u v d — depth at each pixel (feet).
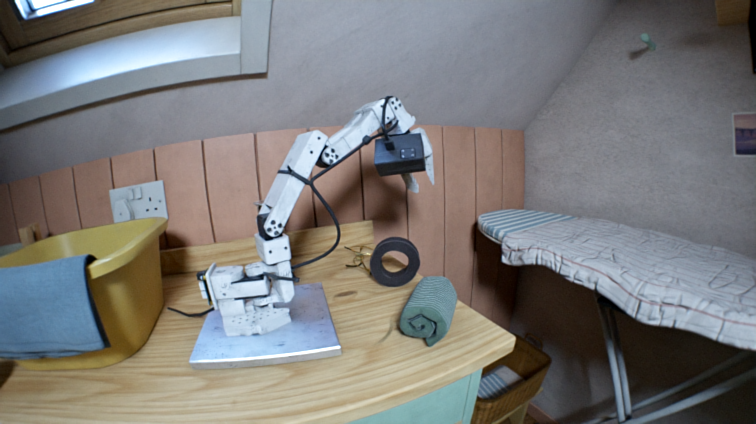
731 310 0.543
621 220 2.015
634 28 1.439
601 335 2.215
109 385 0.638
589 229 1.906
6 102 0.692
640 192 1.797
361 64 1.724
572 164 2.473
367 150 2.294
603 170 2.141
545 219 2.326
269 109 1.798
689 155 1.302
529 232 1.979
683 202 1.406
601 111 2.029
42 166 1.149
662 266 1.087
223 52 1.295
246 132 1.893
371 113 1.306
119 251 0.782
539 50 1.933
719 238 1.114
